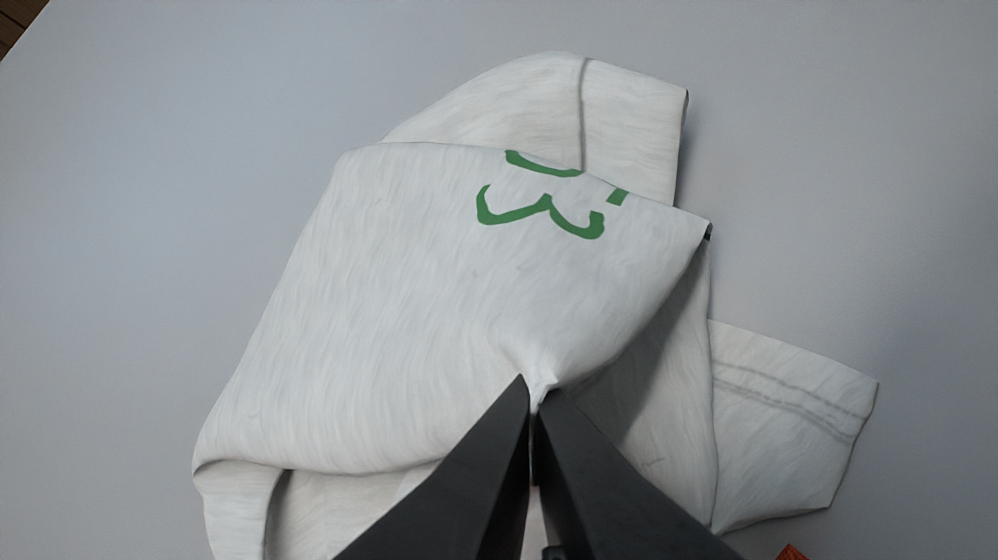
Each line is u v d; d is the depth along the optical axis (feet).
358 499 0.643
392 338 0.517
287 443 0.570
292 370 0.592
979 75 0.637
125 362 0.772
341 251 0.639
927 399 0.586
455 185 0.619
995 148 0.619
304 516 0.676
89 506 0.741
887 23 0.668
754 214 0.655
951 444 0.574
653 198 0.637
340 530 0.637
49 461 0.765
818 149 0.655
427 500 0.277
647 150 0.626
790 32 0.688
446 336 0.451
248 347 0.667
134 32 0.885
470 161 0.634
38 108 0.893
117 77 0.874
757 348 0.619
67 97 0.886
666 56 0.712
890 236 0.623
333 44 0.809
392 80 0.779
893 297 0.610
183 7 0.876
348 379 0.535
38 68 0.910
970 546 0.553
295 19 0.830
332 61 0.803
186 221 0.797
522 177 0.584
